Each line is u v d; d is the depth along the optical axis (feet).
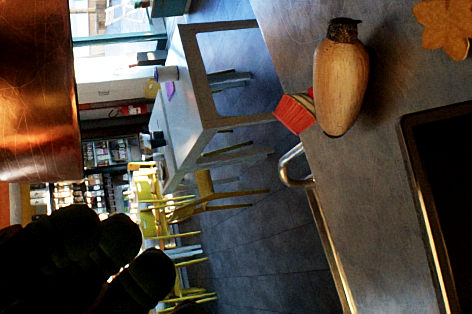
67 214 0.258
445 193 0.927
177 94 8.395
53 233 0.249
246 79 10.738
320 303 7.410
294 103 1.949
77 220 0.255
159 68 8.122
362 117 1.660
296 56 2.200
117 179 23.617
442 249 0.881
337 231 1.866
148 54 19.729
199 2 14.291
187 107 7.670
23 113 0.828
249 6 10.154
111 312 0.313
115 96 21.580
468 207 0.905
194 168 9.326
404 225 1.414
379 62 1.534
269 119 6.992
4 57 0.833
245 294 11.605
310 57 2.056
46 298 0.272
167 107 9.501
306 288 7.963
